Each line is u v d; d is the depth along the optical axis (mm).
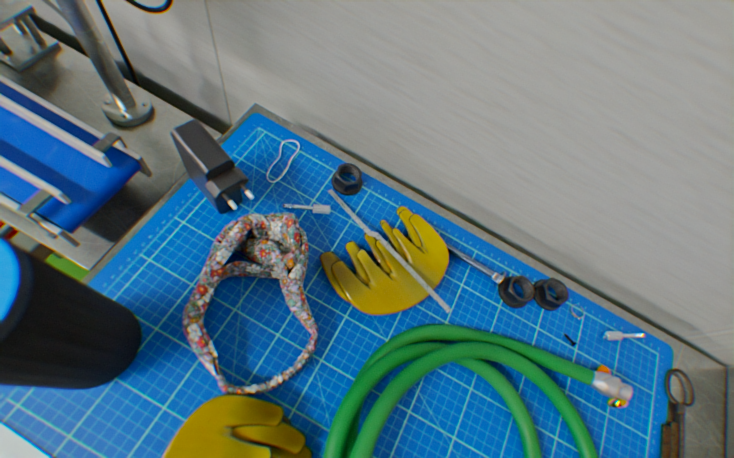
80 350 240
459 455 354
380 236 410
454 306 415
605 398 407
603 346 433
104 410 313
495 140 412
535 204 461
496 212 507
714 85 278
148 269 366
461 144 440
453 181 498
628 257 459
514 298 417
